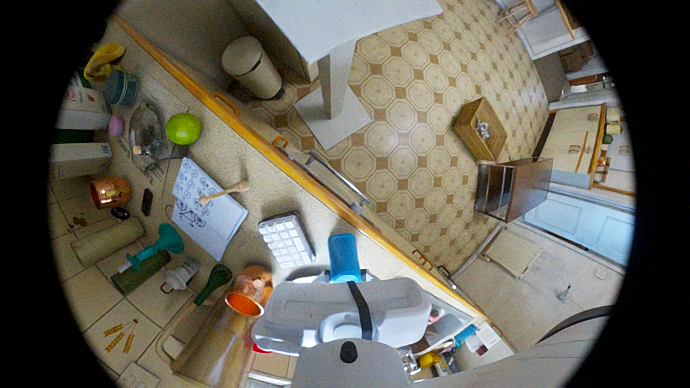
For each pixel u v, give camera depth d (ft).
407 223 4.383
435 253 4.919
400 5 0.467
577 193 2.103
